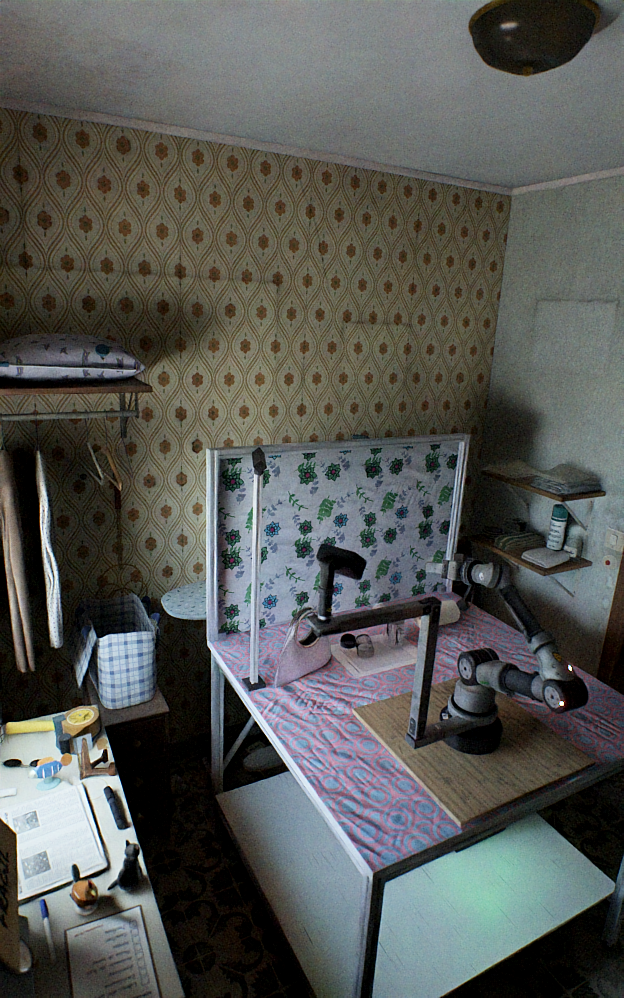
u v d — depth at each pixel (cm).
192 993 180.2
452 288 281.1
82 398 220.6
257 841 208.4
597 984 187.2
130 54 150.7
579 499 245.5
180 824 242.0
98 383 194.4
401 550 244.6
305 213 239.8
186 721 278.7
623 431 242.9
